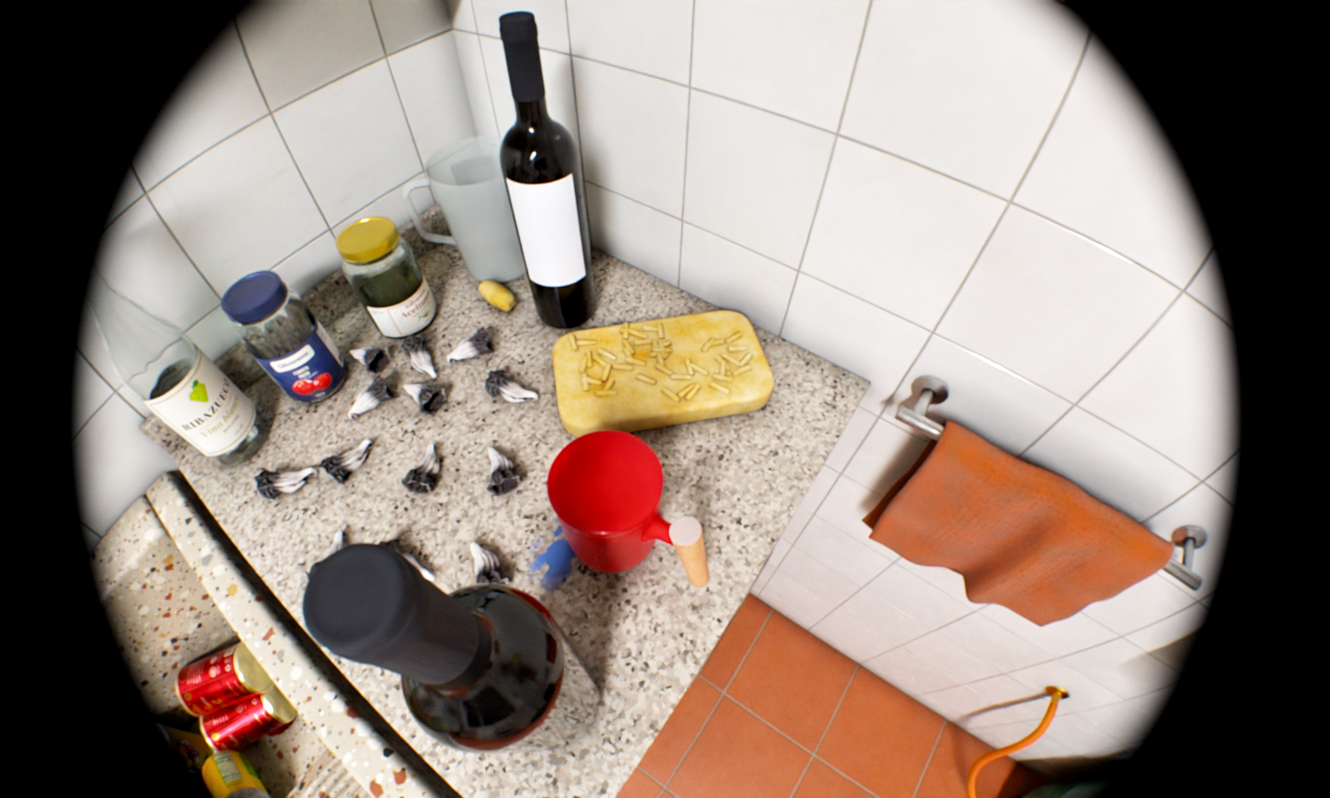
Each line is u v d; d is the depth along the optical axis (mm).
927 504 558
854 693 1189
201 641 594
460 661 167
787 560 1055
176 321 476
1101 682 687
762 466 519
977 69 316
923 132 369
